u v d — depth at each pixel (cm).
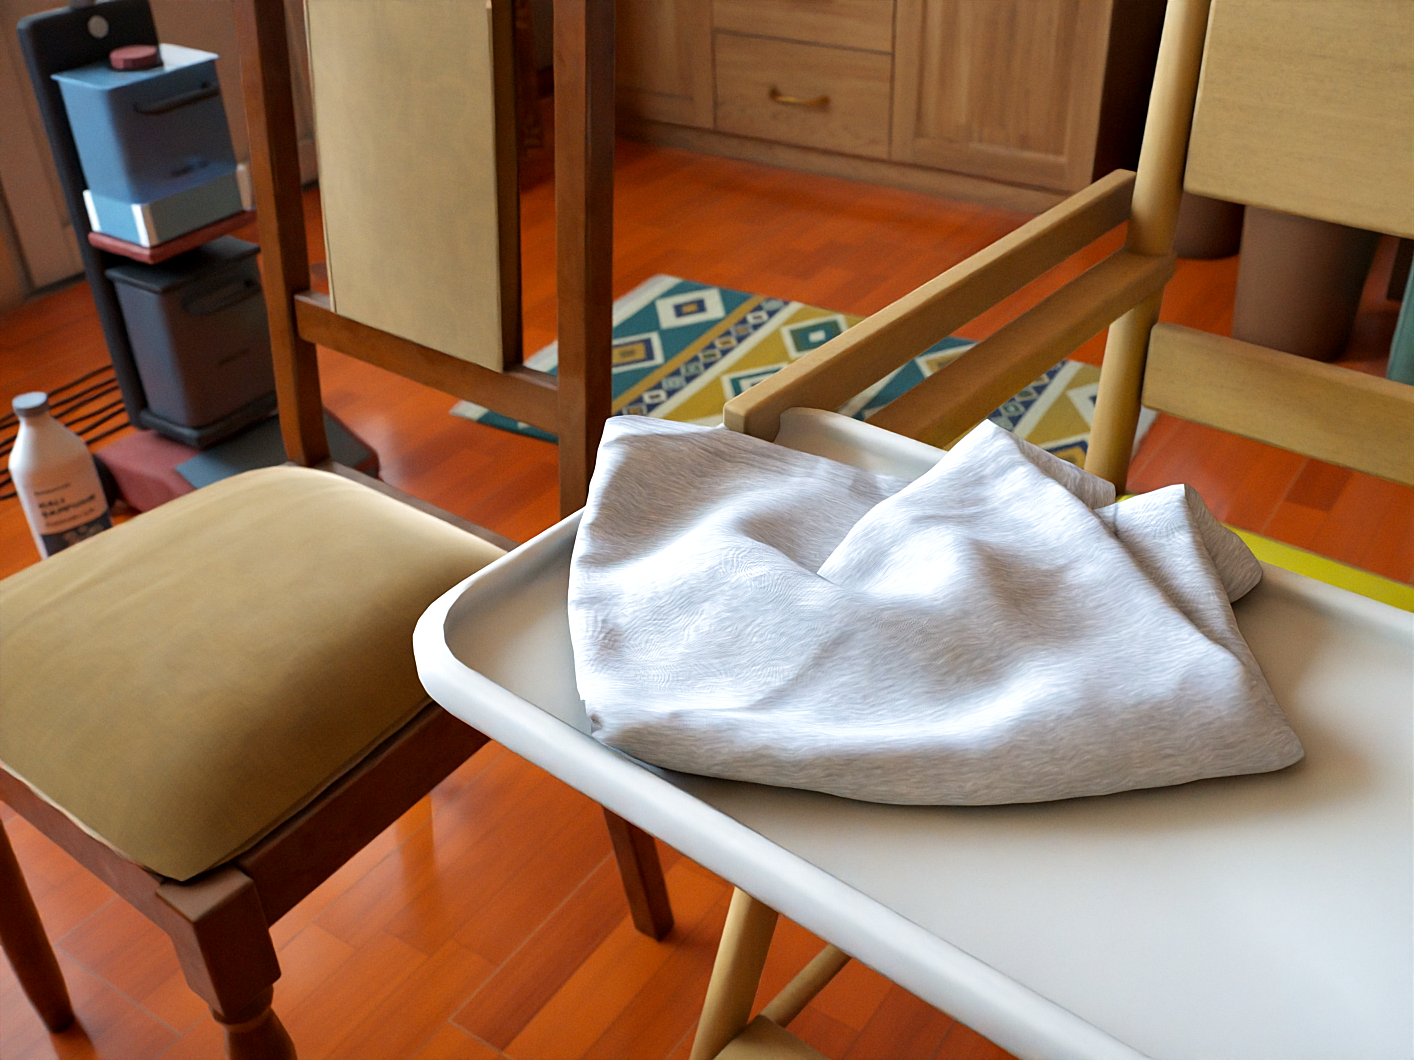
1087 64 265.1
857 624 49.7
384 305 110.7
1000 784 45.5
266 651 94.9
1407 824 45.0
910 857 44.6
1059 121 274.1
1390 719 49.2
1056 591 52.5
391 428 221.9
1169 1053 38.3
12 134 258.5
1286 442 85.7
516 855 144.2
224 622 97.4
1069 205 84.9
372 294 111.1
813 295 259.1
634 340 244.8
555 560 58.5
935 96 286.0
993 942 41.6
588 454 102.1
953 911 42.7
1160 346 88.4
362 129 104.4
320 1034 126.7
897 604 50.0
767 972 130.7
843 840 45.3
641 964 132.0
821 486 61.4
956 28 276.5
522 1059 123.7
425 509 119.4
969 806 46.4
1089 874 43.7
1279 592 54.3
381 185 105.3
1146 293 86.0
